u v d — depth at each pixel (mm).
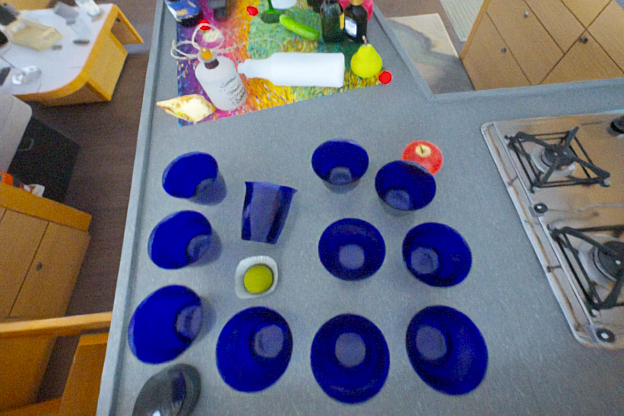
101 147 1832
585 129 688
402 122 733
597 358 477
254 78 834
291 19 914
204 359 501
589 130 686
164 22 992
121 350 508
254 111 774
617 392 455
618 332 449
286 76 753
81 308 1368
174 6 895
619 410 444
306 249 586
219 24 970
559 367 473
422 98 769
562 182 610
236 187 663
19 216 1180
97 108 2002
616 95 743
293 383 478
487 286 536
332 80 748
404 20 2311
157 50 901
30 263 1203
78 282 1427
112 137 1868
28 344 1168
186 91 822
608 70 1020
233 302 543
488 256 562
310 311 529
